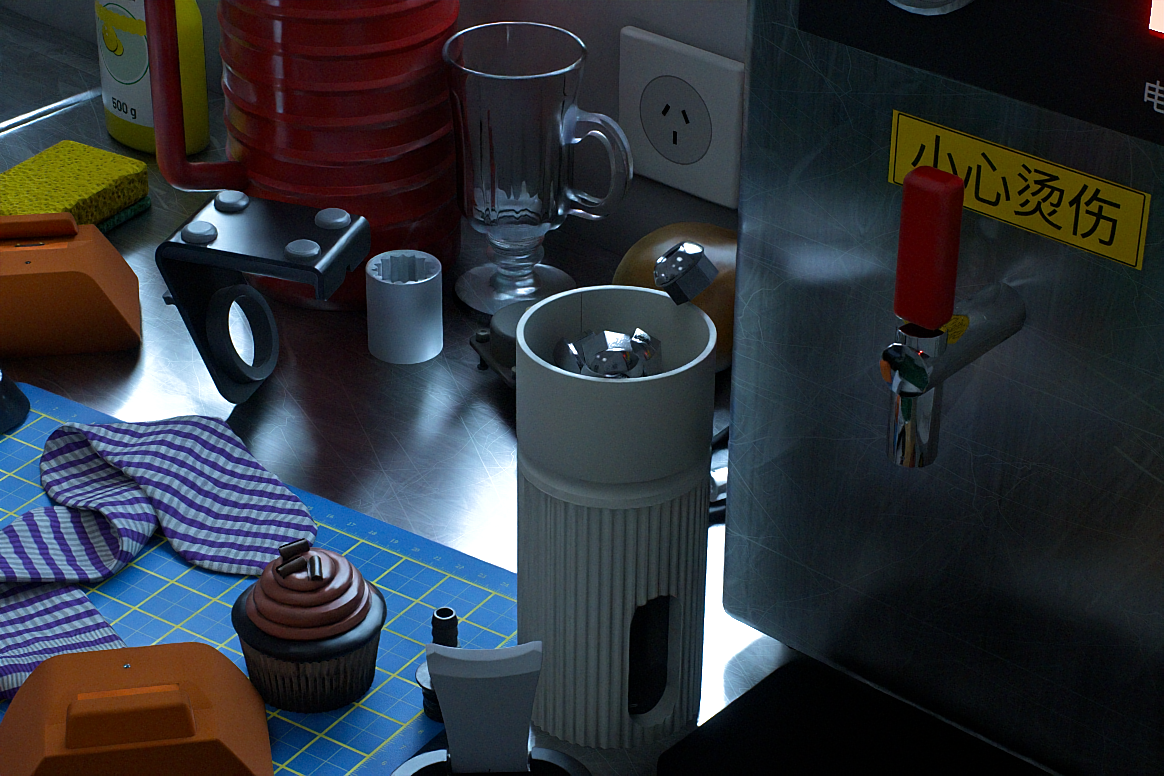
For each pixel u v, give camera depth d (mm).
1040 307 956
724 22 1356
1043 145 927
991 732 1056
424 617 1157
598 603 1045
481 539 1218
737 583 1125
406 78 1350
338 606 1078
